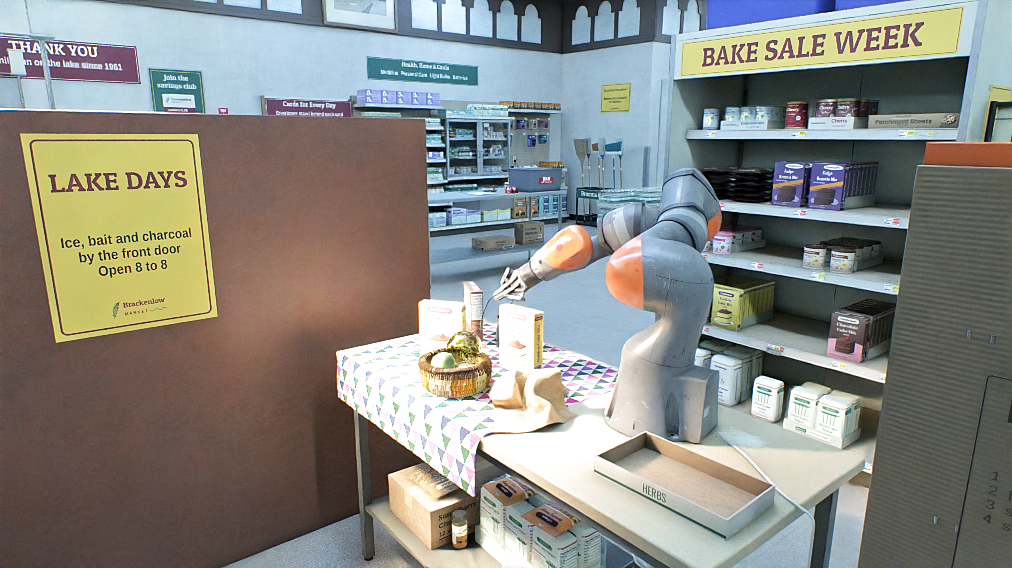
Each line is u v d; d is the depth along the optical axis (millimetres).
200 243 1933
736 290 3069
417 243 2422
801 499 1214
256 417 2144
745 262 2931
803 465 1340
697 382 1421
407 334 2468
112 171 1756
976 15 2060
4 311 1661
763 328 3084
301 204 2110
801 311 3296
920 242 845
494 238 6781
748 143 3389
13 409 1712
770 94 3257
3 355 1677
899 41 2241
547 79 10804
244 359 2083
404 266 2404
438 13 9253
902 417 895
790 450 1404
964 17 2087
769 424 1531
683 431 1441
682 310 1399
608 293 5981
